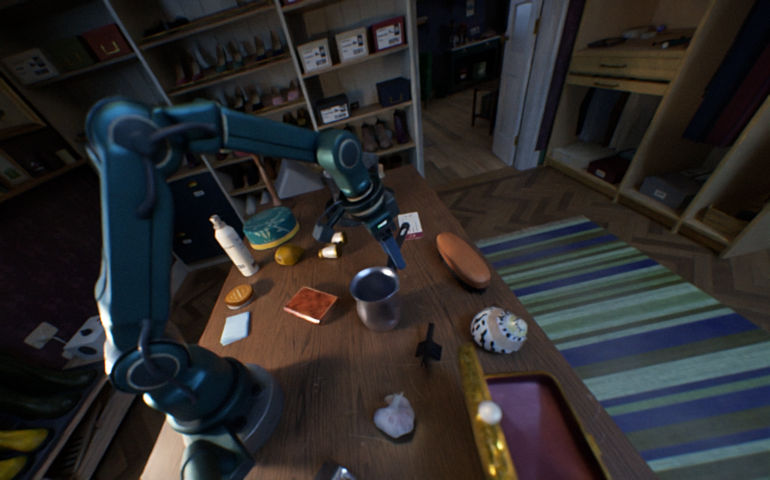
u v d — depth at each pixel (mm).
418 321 502
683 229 1639
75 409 1209
